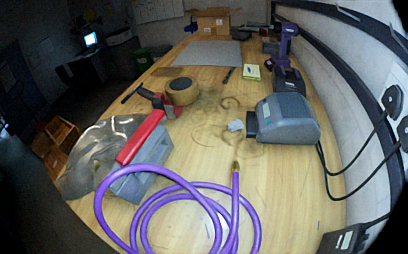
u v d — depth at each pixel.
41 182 0.988
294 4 0.470
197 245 0.169
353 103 0.198
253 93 0.456
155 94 0.434
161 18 2.005
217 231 0.177
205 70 0.612
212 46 0.851
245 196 0.229
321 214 0.145
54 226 0.590
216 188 0.242
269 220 0.180
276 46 0.687
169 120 0.413
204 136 0.355
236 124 0.350
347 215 0.103
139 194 0.235
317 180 0.205
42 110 2.102
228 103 0.435
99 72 2.558
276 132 0.267
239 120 0.358
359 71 0.166
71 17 2.357
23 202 0.599
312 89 0.432
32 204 0.667
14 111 1.279
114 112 0.476
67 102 2.494
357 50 0.161
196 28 1.666
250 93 0.458
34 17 1.268
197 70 0.621
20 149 1.438
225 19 0.958
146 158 0.245
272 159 0.277
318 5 0.259
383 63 0.074
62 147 1.043
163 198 0.236
